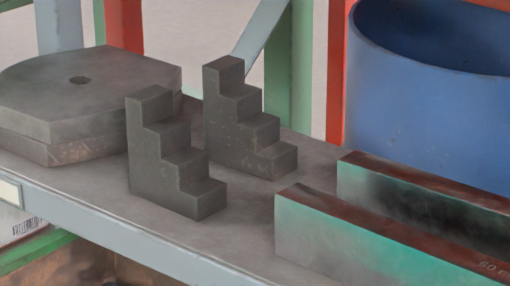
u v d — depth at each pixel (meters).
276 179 1.183
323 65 2.833
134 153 1.125
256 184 1.175
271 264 1.042
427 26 1.616
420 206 1.055
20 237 1.666
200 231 1.089
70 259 1.460
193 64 2.815
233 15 3.127
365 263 0.991
